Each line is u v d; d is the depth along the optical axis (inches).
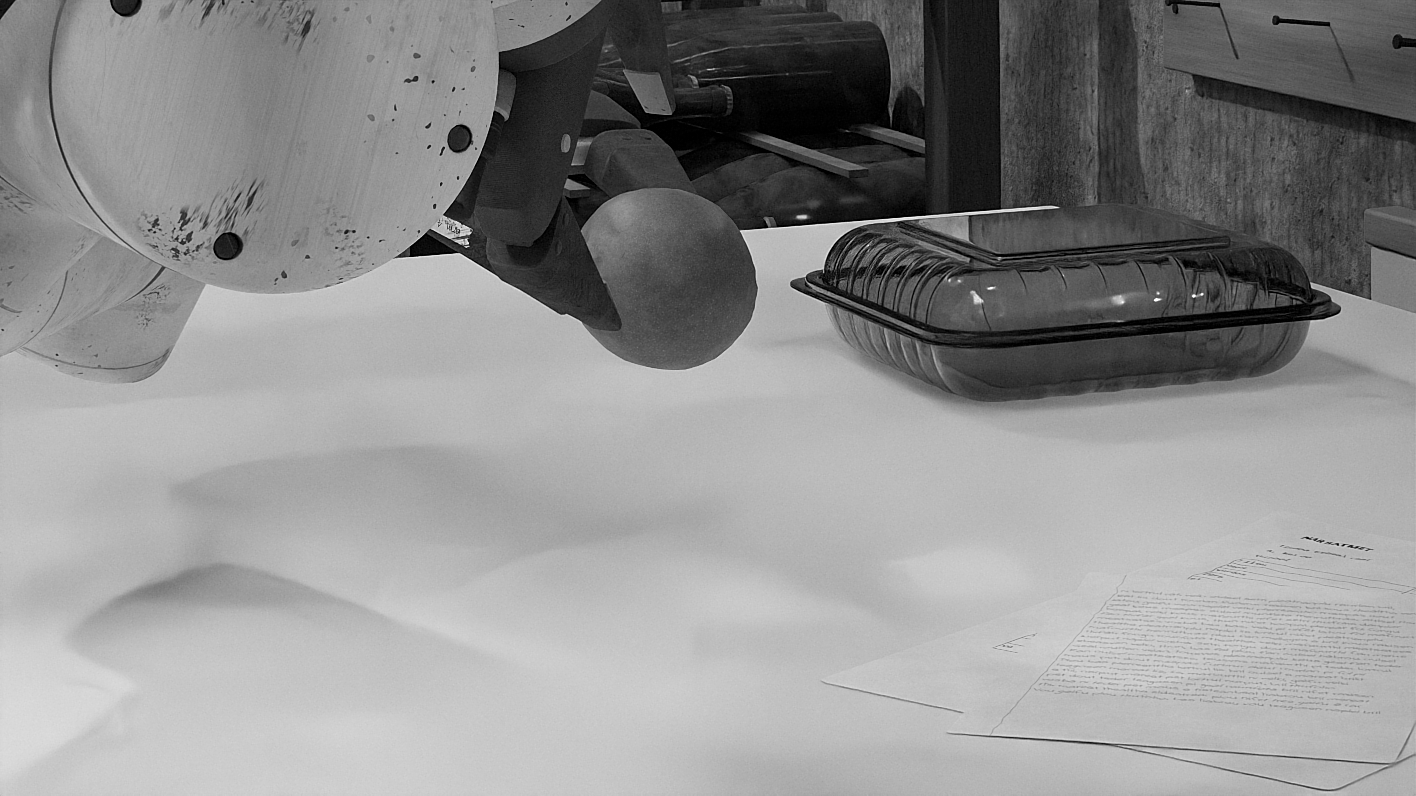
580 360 73.62
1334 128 125.66
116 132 29.75
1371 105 120.82
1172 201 138.32
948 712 48.29
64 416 69.30
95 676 51.09
